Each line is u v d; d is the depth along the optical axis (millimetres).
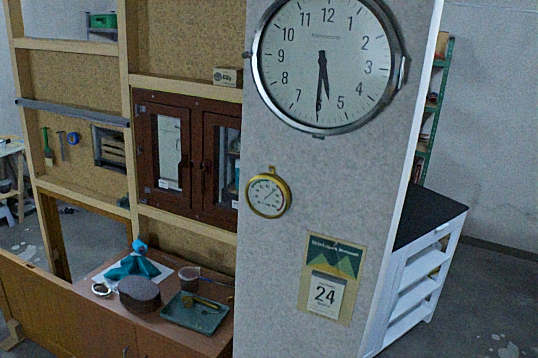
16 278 2108
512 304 2834
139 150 1686
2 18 3307
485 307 2802
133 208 1845
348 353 1075
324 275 1000
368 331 1288
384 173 851
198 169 1595
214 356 1310
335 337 1075
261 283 1122
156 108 1576
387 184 857
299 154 926
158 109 1573
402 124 797
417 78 752
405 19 722
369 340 2133
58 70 1852
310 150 910
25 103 1943
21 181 3473
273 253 1064
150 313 1477
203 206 1663
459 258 3375
